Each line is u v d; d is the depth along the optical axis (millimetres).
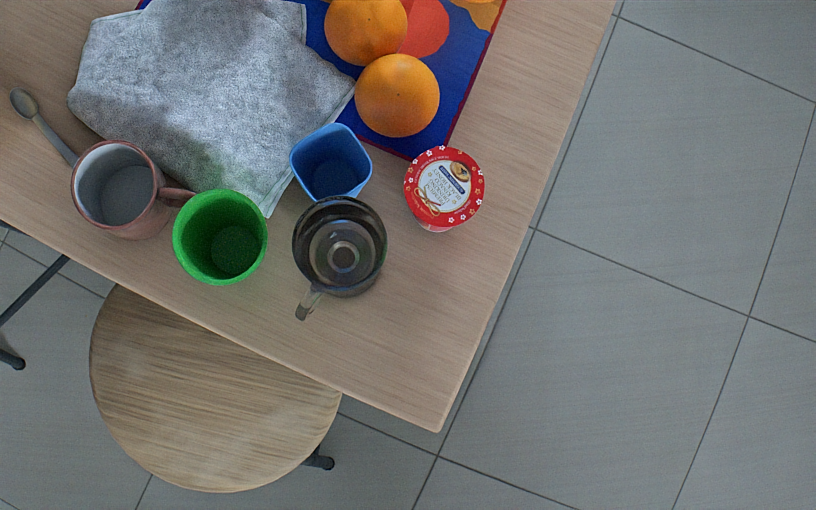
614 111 1946
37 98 1020
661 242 1857
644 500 1686
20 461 1697
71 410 1736
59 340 1782
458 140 1010
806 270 1834
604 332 1799
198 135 963
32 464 1696
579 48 1044
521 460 1717
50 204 982
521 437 1732
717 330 1797
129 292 1203
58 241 969
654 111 1946
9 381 1751
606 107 1948
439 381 928
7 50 1037
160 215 932
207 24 1011
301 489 1696
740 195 1888
